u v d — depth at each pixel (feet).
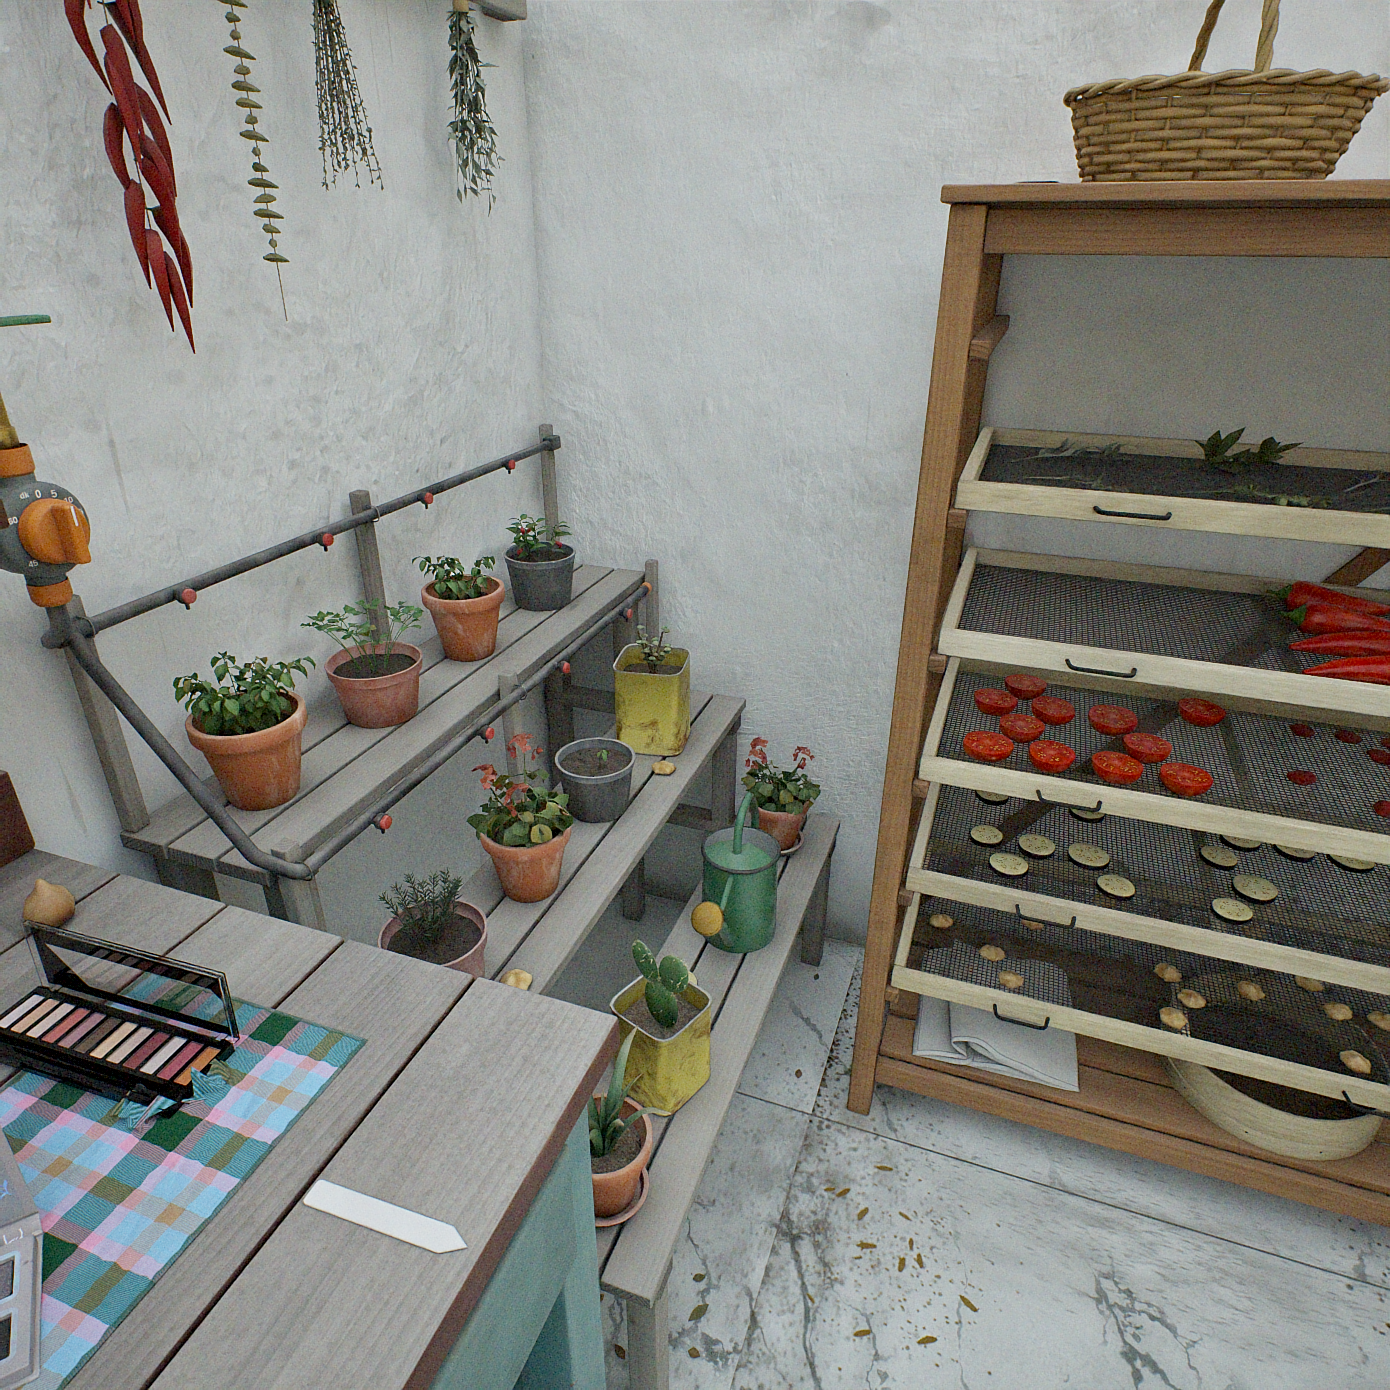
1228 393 4.516
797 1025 6.044
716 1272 4.602
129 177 2.800
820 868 5.725
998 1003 4.801
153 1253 1.814
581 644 4.844
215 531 3.576
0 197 2.679
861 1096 5.364
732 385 5.342
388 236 4.223
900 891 4.696
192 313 3.330
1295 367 4.379
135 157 2.843
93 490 3.084
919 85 4.427
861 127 4.582
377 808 3.430
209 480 3.513
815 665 5.909
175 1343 1.676
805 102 4.620
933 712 5.047
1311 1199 4.632
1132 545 4.958
